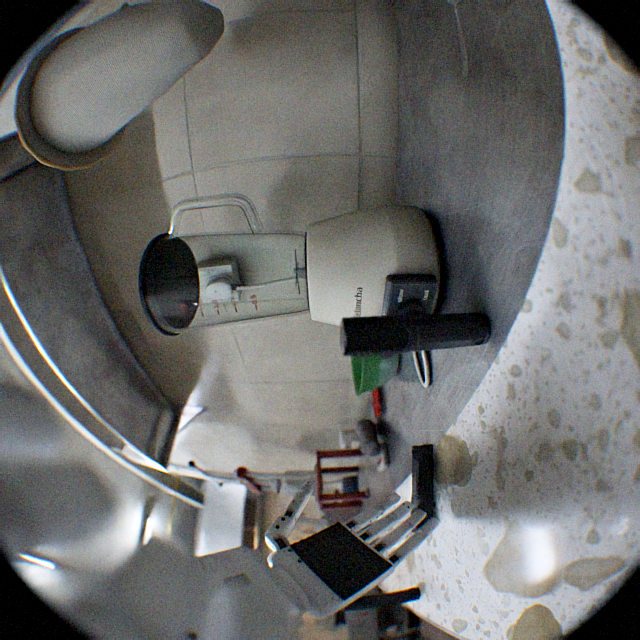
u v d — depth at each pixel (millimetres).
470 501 171
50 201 290
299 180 406
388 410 533
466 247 209
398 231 253
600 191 55
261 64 260
